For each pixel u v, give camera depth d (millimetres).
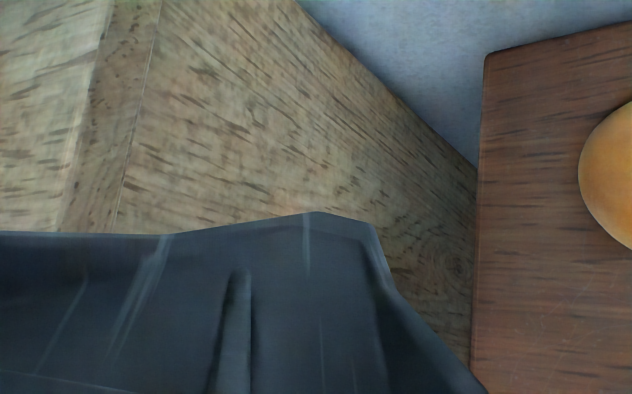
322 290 98
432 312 405
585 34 313
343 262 108
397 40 376
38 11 238
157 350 77
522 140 314
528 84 321
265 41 293
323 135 324
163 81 242
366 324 93
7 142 222
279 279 98
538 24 348
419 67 402
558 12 337
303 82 314
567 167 298
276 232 111
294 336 87
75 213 199
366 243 115
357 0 345
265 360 81
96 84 209
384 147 373
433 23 357
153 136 236
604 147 230
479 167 323
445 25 357
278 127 295
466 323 445
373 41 380
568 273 283
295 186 302
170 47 246
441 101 440
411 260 389
